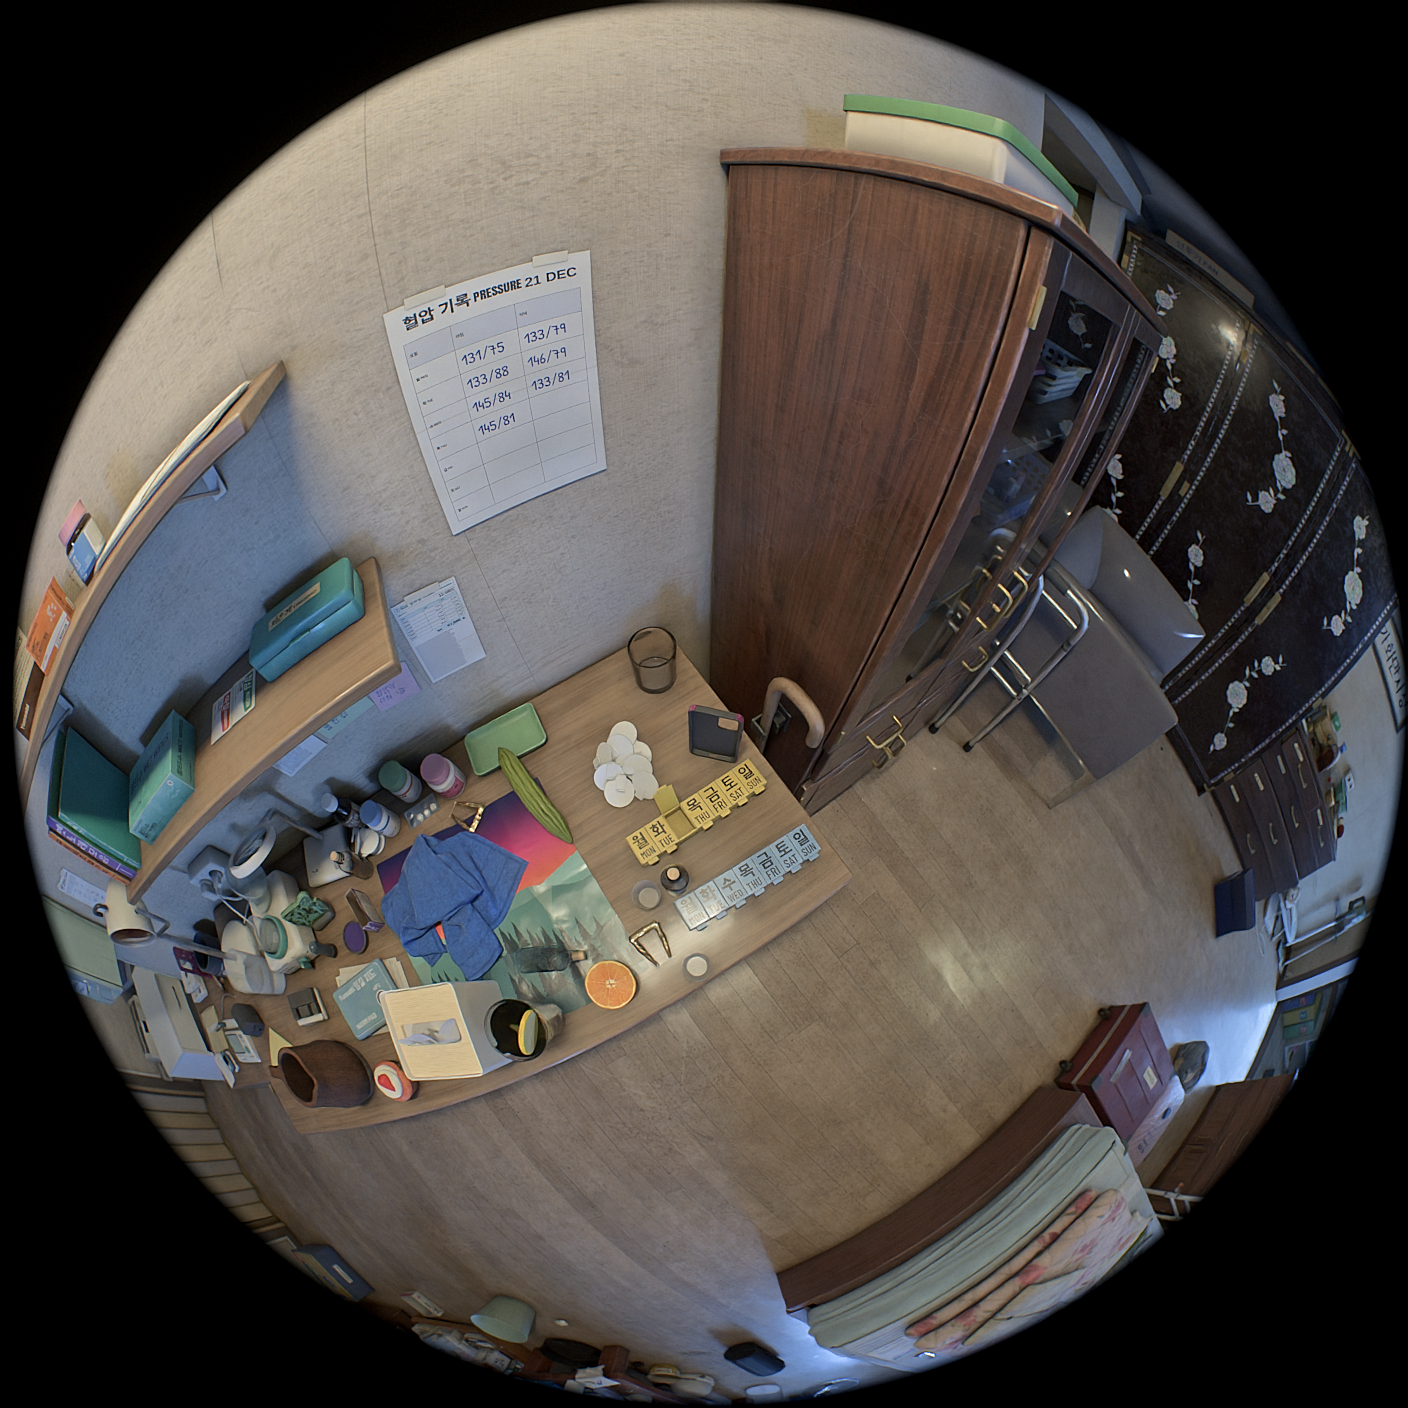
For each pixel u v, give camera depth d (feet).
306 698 1.160
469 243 0.773
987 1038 3.645
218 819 1.549
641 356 1.506
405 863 2.128
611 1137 3.217
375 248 0.580
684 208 0.998
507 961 2.030
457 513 1.586
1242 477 2.294
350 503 1.240
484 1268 1.733
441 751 2.585
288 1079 1.045
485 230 0.761
